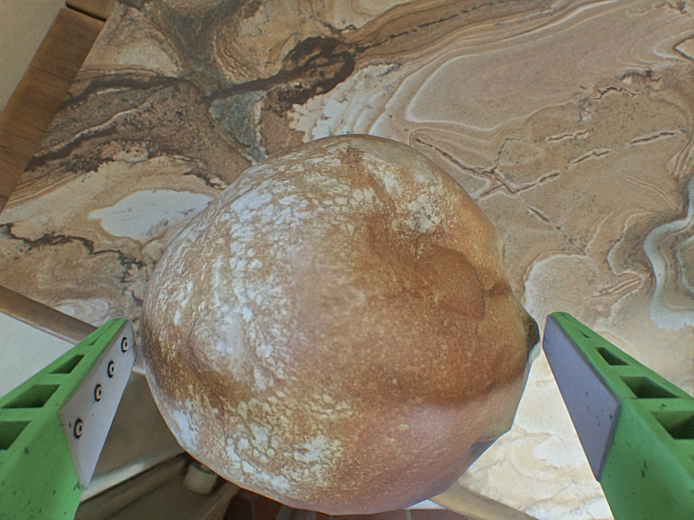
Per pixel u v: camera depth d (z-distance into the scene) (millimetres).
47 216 282
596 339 130
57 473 107
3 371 444
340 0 303
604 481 116
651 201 281
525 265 275
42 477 102
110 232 280
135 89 295
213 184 284
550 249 277
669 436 98
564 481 256
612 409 110
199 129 290
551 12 301
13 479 93
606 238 278
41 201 283
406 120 290
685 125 288
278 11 302
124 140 289
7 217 282
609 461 114
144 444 885
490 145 287
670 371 265
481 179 284
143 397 792
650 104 291
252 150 288
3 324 421
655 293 272
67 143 289
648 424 101
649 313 270
